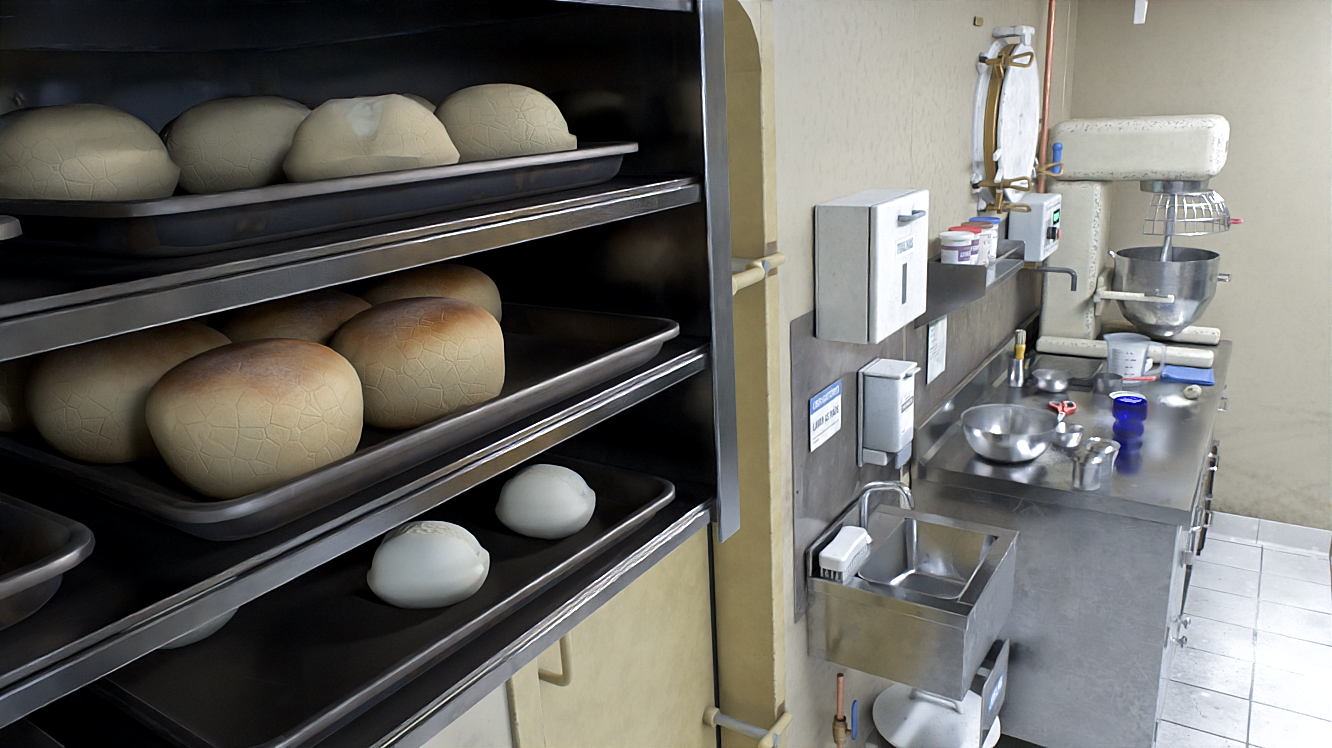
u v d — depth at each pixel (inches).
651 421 25.08
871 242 66.23
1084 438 98.59
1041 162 123.16
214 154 17.81
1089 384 115.07
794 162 64.86
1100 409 106.89
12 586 10.77
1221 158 115.06
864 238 66.41
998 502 90.47
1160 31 134.07
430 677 16.82
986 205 105.06
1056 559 88.78
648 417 25.11
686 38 21.44
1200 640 120.87
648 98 22.43
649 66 22.18
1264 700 108.75
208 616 12.26
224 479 13.79
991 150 100.19
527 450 17.31
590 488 22.63
